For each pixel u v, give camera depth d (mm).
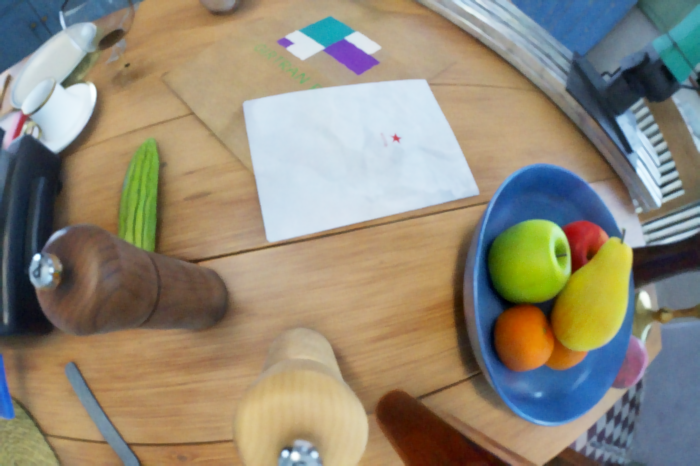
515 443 220
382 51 332
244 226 259
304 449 63
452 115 314
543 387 207
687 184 297
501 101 333
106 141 272
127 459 186
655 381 622
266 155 275
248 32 326
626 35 870
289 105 293
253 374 227
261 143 278
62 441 179
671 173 813
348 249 261
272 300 245
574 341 163
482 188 291
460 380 241
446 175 288
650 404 600
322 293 250
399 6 373
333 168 278
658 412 537
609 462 816
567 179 229
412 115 306
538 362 180
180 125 282
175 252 248
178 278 150
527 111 335
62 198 250
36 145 198
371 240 265
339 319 245
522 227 208
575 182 228
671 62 152
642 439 555
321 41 329
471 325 189
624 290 138
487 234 242
